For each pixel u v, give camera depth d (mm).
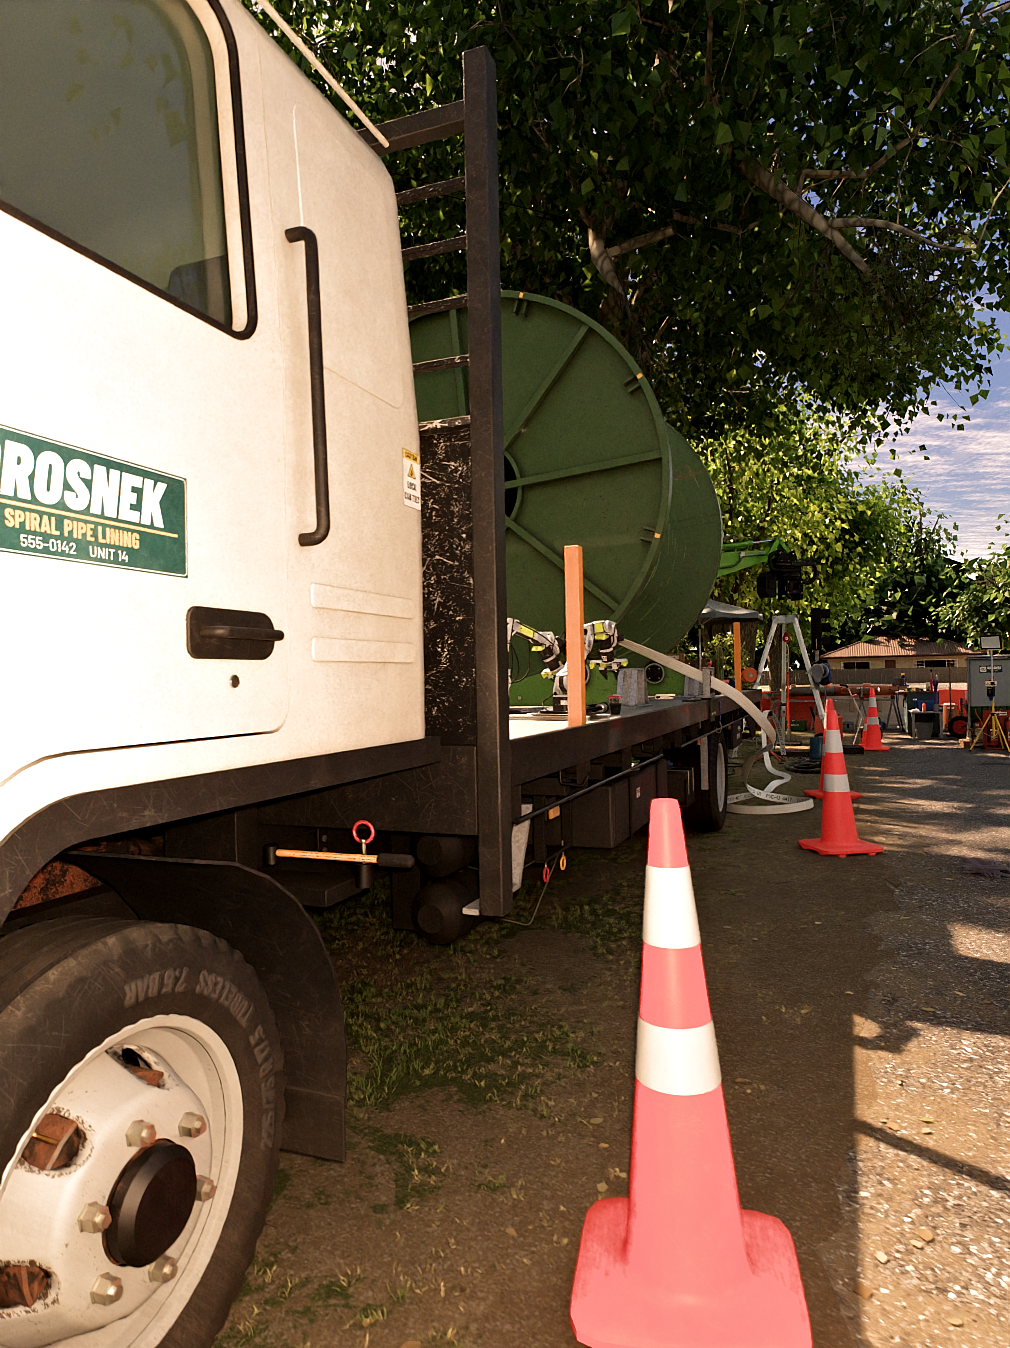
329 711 1634
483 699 2156
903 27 8306
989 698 11965
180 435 1281
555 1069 2499
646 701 4856
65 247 1097
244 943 1725
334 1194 1930
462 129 2238
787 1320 1469
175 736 1256
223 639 1350
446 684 2254
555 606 4910
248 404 1431
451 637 2250
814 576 12056
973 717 14191
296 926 1637
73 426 1102
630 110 9835
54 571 1070
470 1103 2333
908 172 10417
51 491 1067
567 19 8367
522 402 4992
